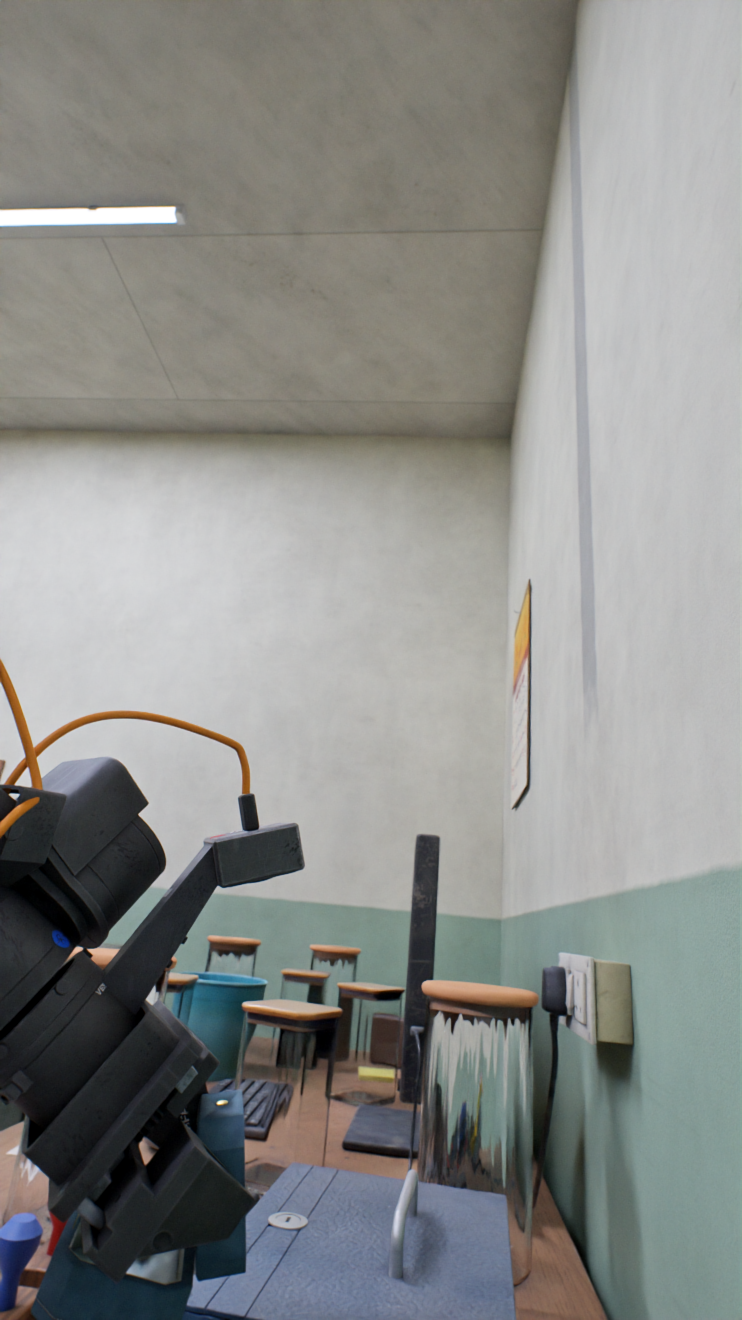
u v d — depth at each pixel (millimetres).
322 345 2136
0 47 1461
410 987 879
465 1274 423
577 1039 844
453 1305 386
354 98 1492
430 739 2072
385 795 2021
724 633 459
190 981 1095
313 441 2516
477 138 1545
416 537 2333
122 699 2202
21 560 2429
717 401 493
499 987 745
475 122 1515
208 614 2290
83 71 1489
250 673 2199
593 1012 620
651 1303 533
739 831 421
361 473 2447
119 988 308
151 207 1753
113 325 2135
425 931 902
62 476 2551
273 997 1847
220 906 1944
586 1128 774
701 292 539
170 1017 326
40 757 2153
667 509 596
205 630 2269
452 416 2377
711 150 533
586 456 984
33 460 2591
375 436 2502
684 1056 491
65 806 314
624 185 830
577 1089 830
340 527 2372
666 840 554
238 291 1979
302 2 1344
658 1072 544
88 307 2079
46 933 301
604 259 929
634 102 800
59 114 1575
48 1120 281
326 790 2041
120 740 2152
